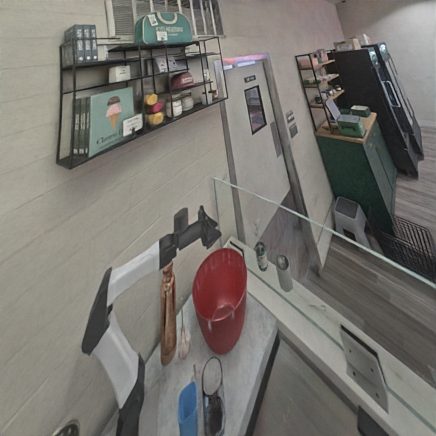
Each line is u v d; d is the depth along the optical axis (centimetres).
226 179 169.7
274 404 100.7
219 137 172.7
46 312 97.5
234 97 208.3
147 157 128.5
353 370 103.8
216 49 193.6
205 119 165.6
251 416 101.5
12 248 92.8
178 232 108.1
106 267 110.4
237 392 103.2
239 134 201.9
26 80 100.4
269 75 260.8
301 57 349.8
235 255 131.7
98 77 117.9
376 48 427.7
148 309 120.5
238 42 223.4
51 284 98.6
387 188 294.3
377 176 280.4
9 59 98.6
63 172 103.3
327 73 427.6
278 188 228.5
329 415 97.6
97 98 99.7
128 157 121.5
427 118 527.1
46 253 98.1
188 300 132.4
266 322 118.3
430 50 520.2
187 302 131.8
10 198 93.3
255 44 249.4
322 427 95.9
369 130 307.8
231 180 172.2
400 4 548.7
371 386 100.6
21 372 93.3
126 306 114.4
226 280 130.4
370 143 292.0
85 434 103.3
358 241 252.7
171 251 105.0
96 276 107.8
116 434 96.7
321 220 261.8
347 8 614.6
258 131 225.3
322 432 95.1
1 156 93.1
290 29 343.2
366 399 98.7
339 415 97.5
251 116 435.0
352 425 95.8
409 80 540.4
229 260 132.7
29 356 94.5
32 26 105.4
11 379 91.9
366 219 270.8
